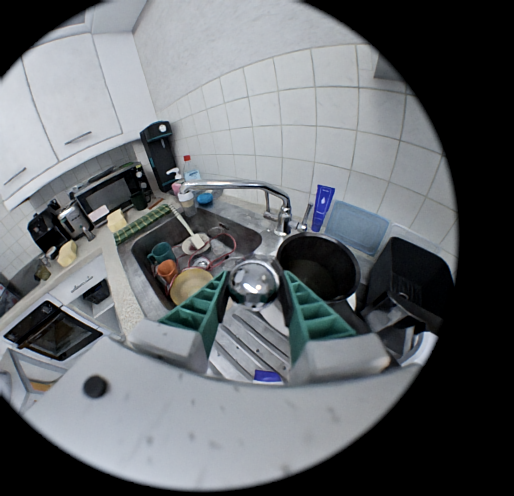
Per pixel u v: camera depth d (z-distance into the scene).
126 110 0.625
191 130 0.612
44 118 0.370
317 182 0.343
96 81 0.435
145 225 0.623
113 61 0.418
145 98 0.648
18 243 0.641
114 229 0.669
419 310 0.066
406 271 0.162
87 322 0.707
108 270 0.466
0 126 0.222
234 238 0.566
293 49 0.157
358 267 0.176
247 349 0.220
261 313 0.248
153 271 0.604
